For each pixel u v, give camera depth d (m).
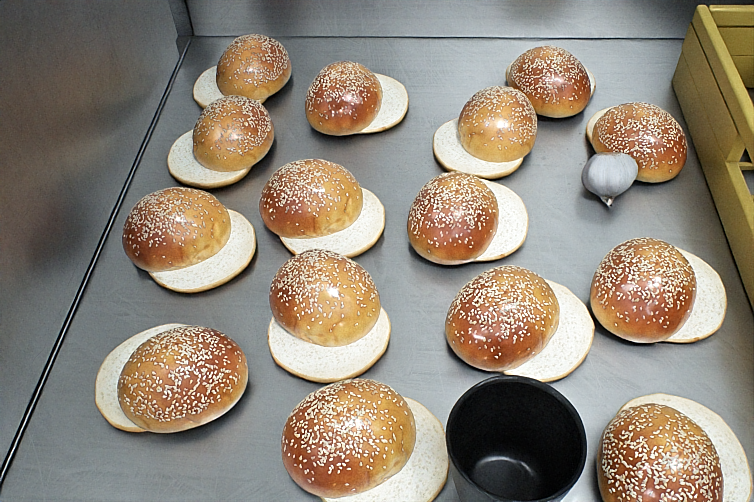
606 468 0.488
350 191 0.666
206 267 0.648
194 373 0.524
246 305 0.631
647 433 0.478
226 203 0.718
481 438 0.512
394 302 0.628
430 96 0.826
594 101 0.810
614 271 0.583
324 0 0.876
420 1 0.869
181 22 0.933
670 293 0.565
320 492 0.496
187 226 0.632
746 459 0.513
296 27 0.906
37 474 0.531
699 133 0.737
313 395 0.514
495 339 0.551
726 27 0.762
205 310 0.629
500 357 0.555
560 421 0.472
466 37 0.906
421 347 0.596
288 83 0.851
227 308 0.629
